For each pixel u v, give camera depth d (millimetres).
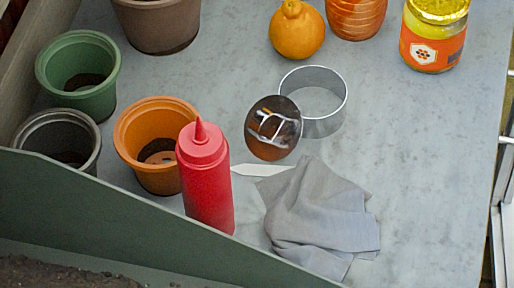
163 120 1162
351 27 1261
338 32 1283
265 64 1276
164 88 1259
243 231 1136
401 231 1129
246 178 1177
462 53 1274
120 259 1109
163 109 1149
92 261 1116
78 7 1347
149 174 1117
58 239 1106
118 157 1202
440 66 1233
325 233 1117
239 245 1019
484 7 1317
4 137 1188
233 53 1288
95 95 1172
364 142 1201
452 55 1224
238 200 1160
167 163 1090
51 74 1206
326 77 1231
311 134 1199
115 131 1117
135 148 1163
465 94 1236
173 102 1141
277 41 1245
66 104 1185
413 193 1157
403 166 1179
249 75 1266
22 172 1006
